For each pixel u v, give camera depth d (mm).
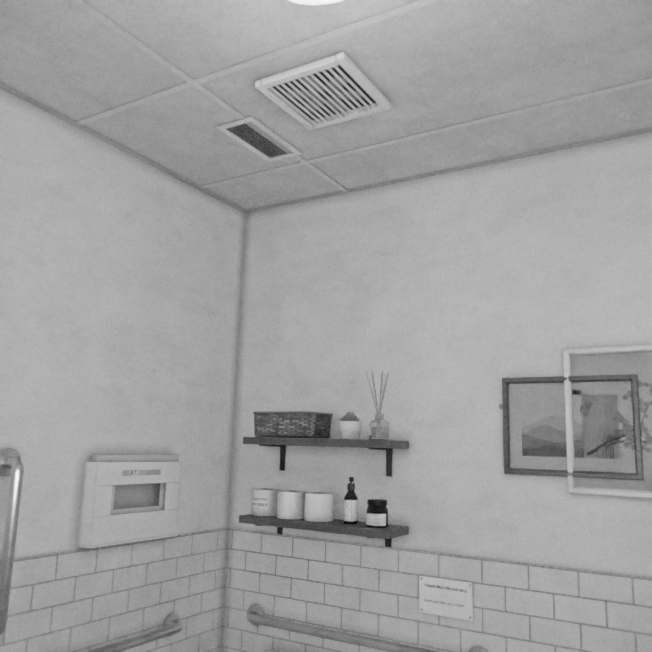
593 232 2139
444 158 2345
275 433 2469
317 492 2421
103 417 2193
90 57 1787
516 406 2164
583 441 2037
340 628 2355
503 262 2282
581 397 2062
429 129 2135
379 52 1726
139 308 2366
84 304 2158
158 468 2318
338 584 2389
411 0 1521
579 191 2186
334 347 2585
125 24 1641
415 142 2228
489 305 2281
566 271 2163
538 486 2091
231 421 2769
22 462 1927
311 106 1992
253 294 2850
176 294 2536
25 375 1955
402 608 2248
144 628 2272
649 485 1922
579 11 1542
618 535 1947
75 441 2091
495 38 1653
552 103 1948
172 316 2509
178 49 1739
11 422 1906
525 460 2119
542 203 2245
